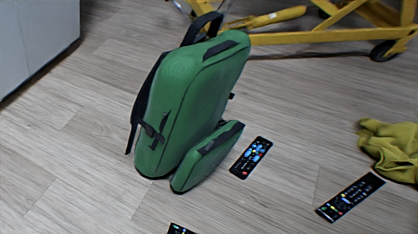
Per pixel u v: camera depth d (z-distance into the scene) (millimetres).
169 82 541
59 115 997
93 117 981
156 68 605
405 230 676
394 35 1003
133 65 1169
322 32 993
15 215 754
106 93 1062
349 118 918
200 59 522
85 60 1210
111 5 1540
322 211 695
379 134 808
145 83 638
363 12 1145
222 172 809
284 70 1097
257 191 764
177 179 692
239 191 766
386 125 817
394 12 1022
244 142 876
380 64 1091
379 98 971
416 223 685
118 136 918
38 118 992
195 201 754
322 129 894
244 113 957
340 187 759
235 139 668
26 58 997
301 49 1183
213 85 560
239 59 575
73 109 1013
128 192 782
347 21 1309
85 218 738
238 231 695
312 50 1174
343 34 998
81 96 1058
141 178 809
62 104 1034
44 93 1080
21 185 814
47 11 975
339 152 833
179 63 525
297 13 1118
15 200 783
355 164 803
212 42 563
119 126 947
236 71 592
